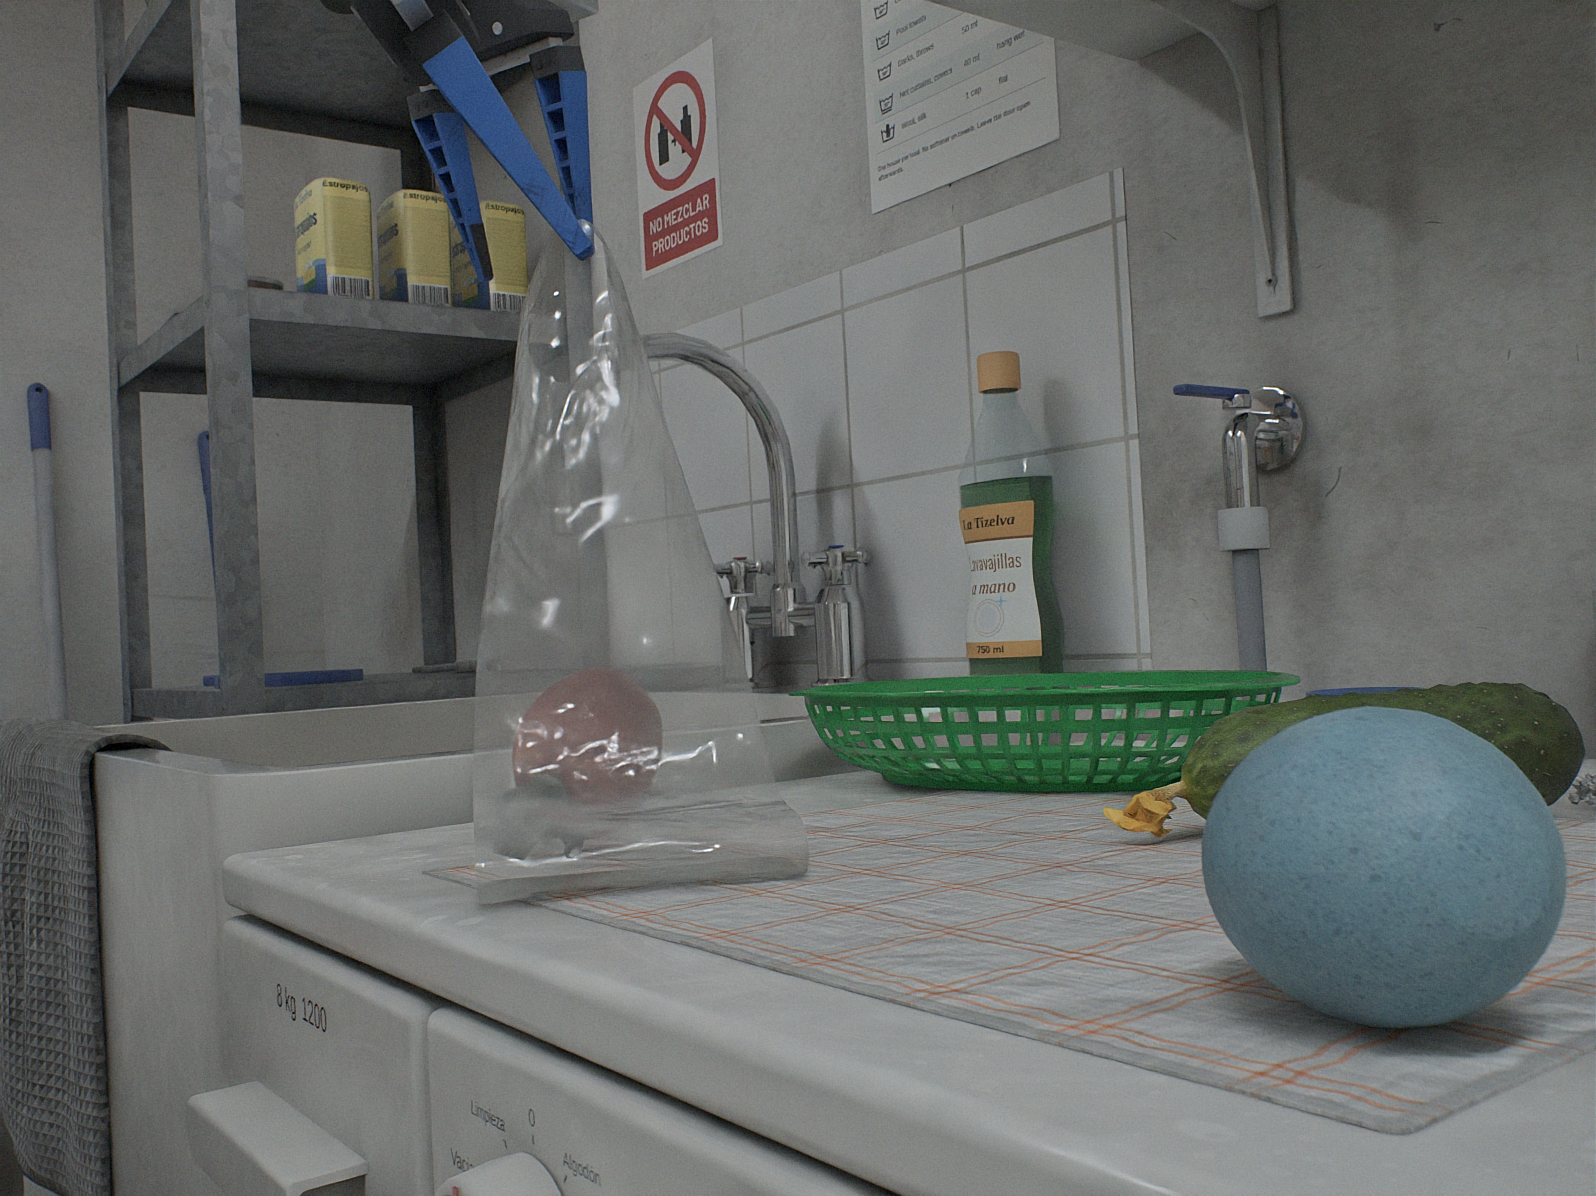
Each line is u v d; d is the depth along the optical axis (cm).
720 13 137.2
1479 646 79.9
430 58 54.0
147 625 170.2
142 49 162.3
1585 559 75.3
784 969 34.6
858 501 122.6
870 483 121.3
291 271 230.7
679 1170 31.4
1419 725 26.0
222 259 134.7
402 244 151.4
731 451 137.6
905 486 117.8
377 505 211.3
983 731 63.5
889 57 117.9
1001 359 102.0
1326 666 87.6
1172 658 96.8
